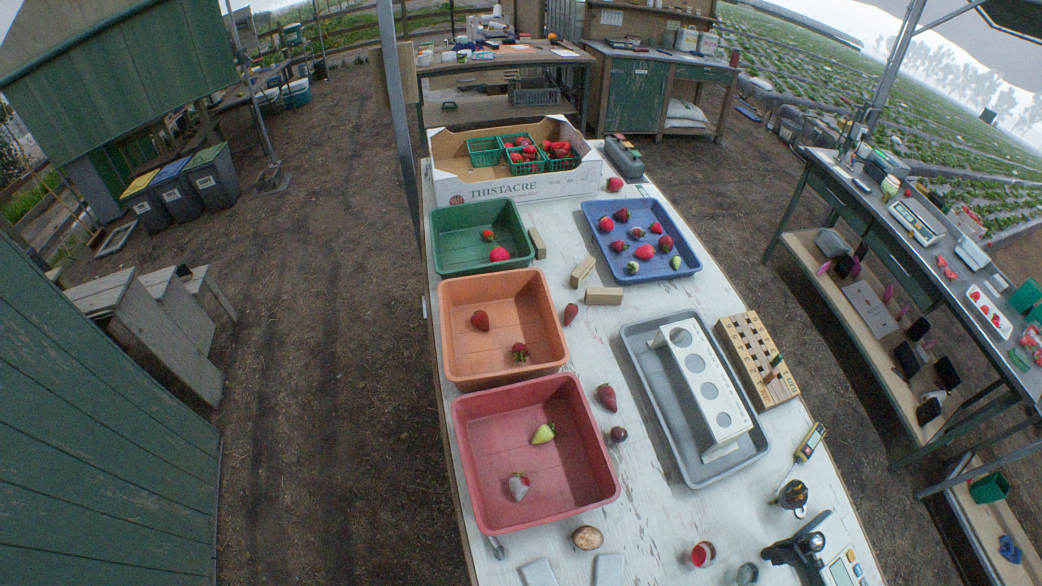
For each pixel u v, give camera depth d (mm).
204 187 2388
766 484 546
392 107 1129
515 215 921
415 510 1269
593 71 2819
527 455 610
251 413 1474
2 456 327
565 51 2588
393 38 951
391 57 997
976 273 963
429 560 1140
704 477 568
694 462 589
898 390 1226
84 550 451
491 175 1162
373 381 1642
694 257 891
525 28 4255
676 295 851
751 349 712
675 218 1045
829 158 1510
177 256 2242
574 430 640
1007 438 1115
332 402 1560
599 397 669
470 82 2463
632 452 613
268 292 1988
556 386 649
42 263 1496
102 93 1741
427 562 1134
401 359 1725
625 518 535
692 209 2534
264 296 1968
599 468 557
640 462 600
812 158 1534
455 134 1182
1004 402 650
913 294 1082
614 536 515
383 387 1624
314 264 2143
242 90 2867
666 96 2844
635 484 573
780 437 605
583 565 485
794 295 2004
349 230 2350
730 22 12334
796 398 659
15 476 343
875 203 1250
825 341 1767
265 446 1376
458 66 2312
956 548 832
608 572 466
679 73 2683
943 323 1814
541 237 975
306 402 1545
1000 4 674
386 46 964
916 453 1042
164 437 952
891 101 6866
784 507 479
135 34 1585
